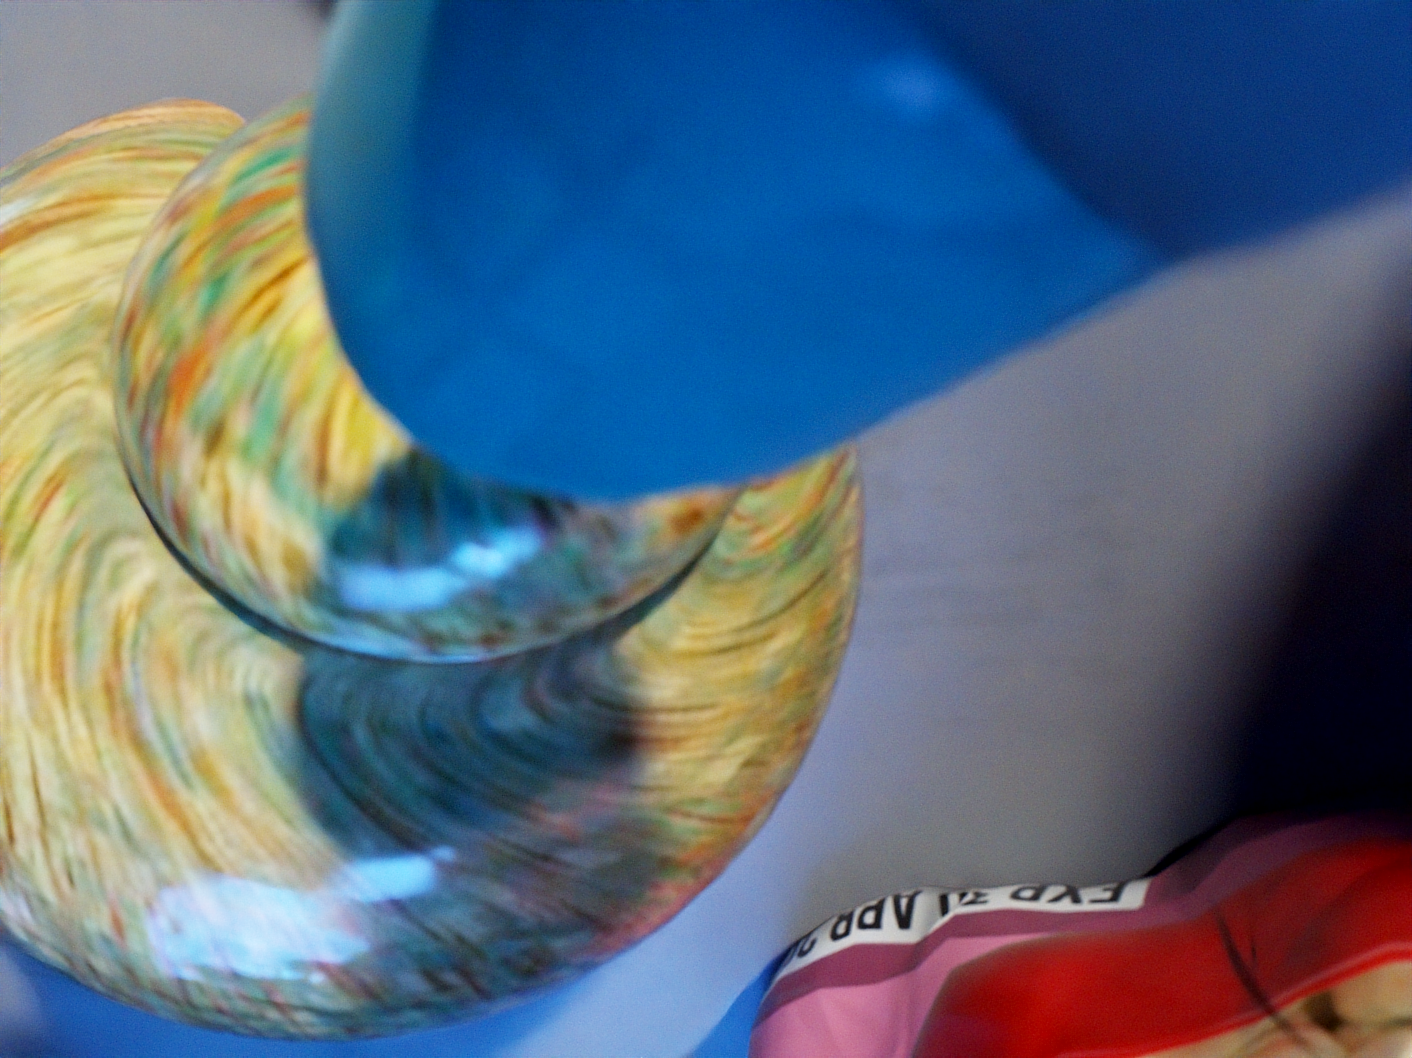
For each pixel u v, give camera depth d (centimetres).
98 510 11.4
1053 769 13.8
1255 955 11.2
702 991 17.7
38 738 11.4
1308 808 12.1
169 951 11.6
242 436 9.3
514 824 10.4
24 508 11.8
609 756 10.3
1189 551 12.2
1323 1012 10.0
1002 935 13.3
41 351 12.6
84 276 12.9
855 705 14.6
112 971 12.3
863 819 15.2
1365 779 12.3
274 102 14.7
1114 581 12.6
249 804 10.7
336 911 10.9
